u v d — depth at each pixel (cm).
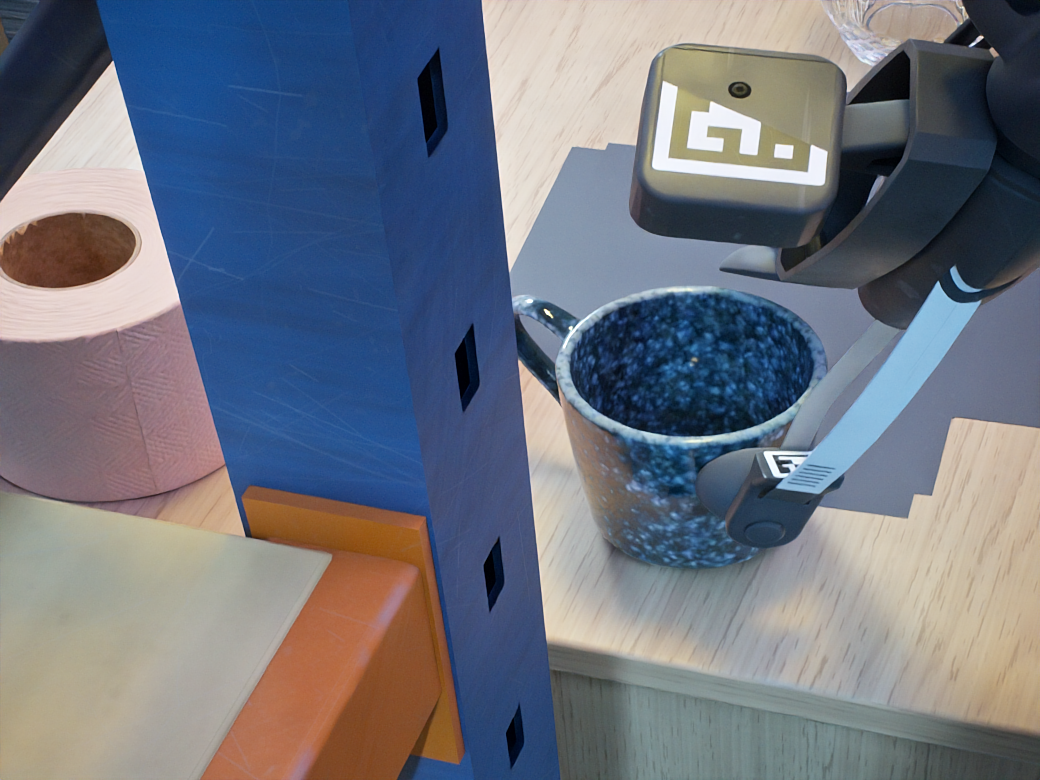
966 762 76.7
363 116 34.4
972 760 76.5
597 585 77.8
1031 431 82.5
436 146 38.4
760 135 54.5
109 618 42.7
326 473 42.5
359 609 42.6
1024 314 87.4
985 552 78.1
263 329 39.5
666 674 75.6
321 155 35.4
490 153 40.7
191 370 78.4
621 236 92.2
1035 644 74.9
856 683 74.0
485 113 39.9
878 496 80.3
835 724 75.1
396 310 38.0
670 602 77.0
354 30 33.1
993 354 85.7
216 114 35.3
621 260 91.0
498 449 46.0
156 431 79.5
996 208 53.4
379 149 35.3
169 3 33.6
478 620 47.8
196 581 43.3
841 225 61.0
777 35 102.7
